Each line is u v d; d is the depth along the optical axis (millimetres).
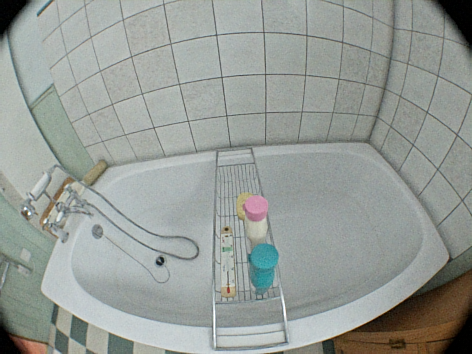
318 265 654
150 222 838
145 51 389
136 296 535
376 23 267
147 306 474
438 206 274
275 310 495
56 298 228
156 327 238
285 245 759
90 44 308
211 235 844
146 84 474
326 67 447
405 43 242
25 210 237
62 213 382
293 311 396
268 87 516
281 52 424
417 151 368
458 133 164
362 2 222
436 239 246
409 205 386
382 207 535
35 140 440
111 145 634
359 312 211
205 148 693
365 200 646
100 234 531
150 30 338
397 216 443
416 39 182
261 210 266
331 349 419
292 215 880
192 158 672
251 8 316
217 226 883
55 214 522
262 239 300
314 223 825
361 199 673
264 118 605
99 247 510
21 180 357
